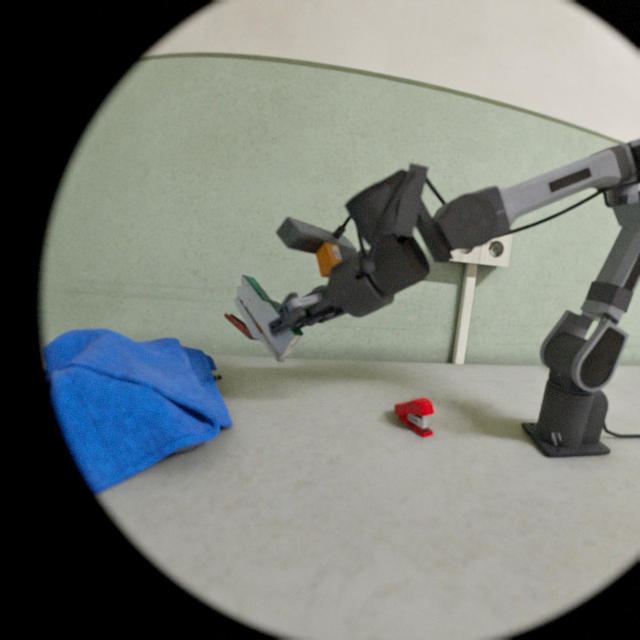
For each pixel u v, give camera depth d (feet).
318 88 1.948
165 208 1.887
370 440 1.270
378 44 1.966
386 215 0.997
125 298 1.922
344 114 2.011
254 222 2.018
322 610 0.569
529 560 0.738
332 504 0.899
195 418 1.066
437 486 1.029
